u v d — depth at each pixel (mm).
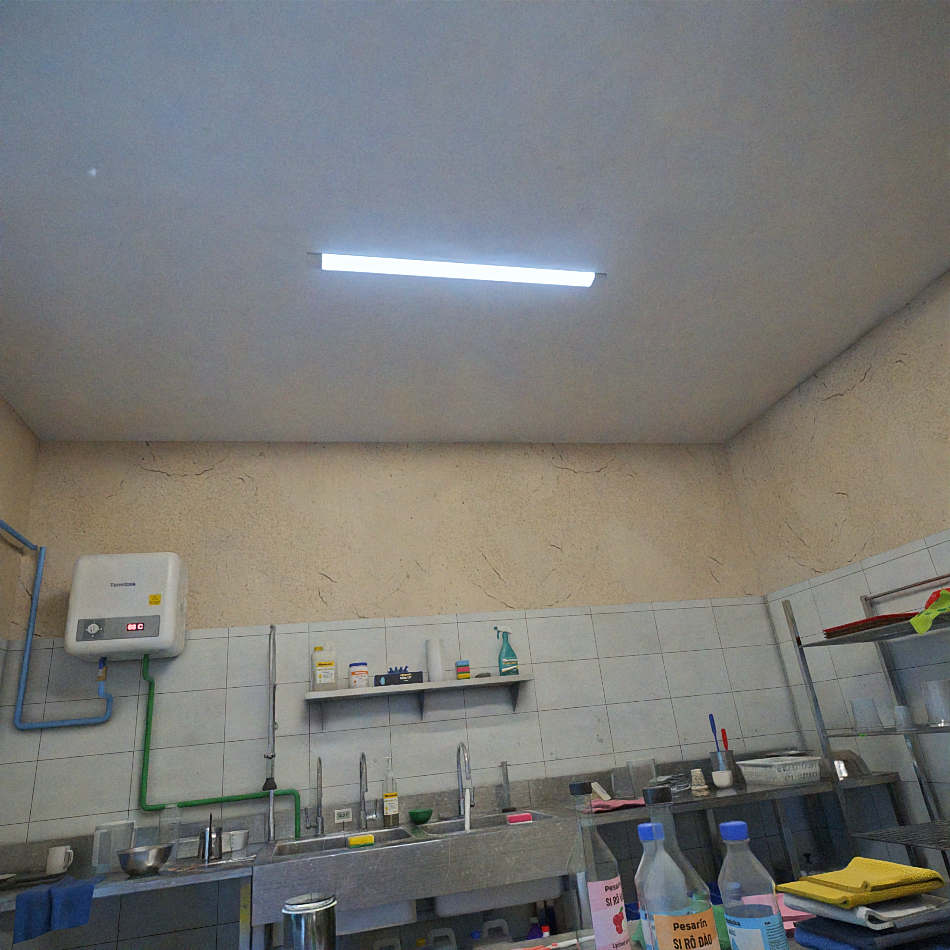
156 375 3110
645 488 4303
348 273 2585
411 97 1913
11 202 2114
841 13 1809
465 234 2451
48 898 2288
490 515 3989
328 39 1735
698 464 4470
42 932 2249
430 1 1672
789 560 3961
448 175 2189
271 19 1674
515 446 4213
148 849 2598
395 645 3566
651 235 2557
